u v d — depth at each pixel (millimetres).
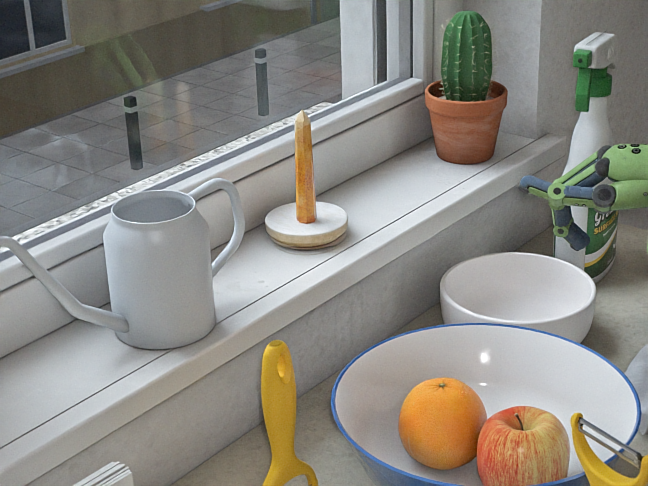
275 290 1115
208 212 1172
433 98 1341
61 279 1047
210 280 1034
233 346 1048
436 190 1305
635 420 987
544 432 989
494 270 1325
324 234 1176
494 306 1315
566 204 1129
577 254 1343
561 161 1496
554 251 1364
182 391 1050
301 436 1125
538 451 981
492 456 993
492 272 1325
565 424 1086
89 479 866
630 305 1326
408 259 1279
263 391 968
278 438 986
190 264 1002
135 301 1006
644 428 1109
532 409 1023
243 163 1199
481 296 1323
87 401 956
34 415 941
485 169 1356
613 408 1043
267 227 1196
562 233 1175
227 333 1044
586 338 1266
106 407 948
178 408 1051
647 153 1113
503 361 1127
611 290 1358
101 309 1004
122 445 1008
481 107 1325
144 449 1030
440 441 1026
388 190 1309
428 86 1375
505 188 1351
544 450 983
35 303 1031
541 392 1112
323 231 1177
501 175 1338
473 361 1132
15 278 1011
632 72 1590
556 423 1002
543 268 1314
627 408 1019
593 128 1316
